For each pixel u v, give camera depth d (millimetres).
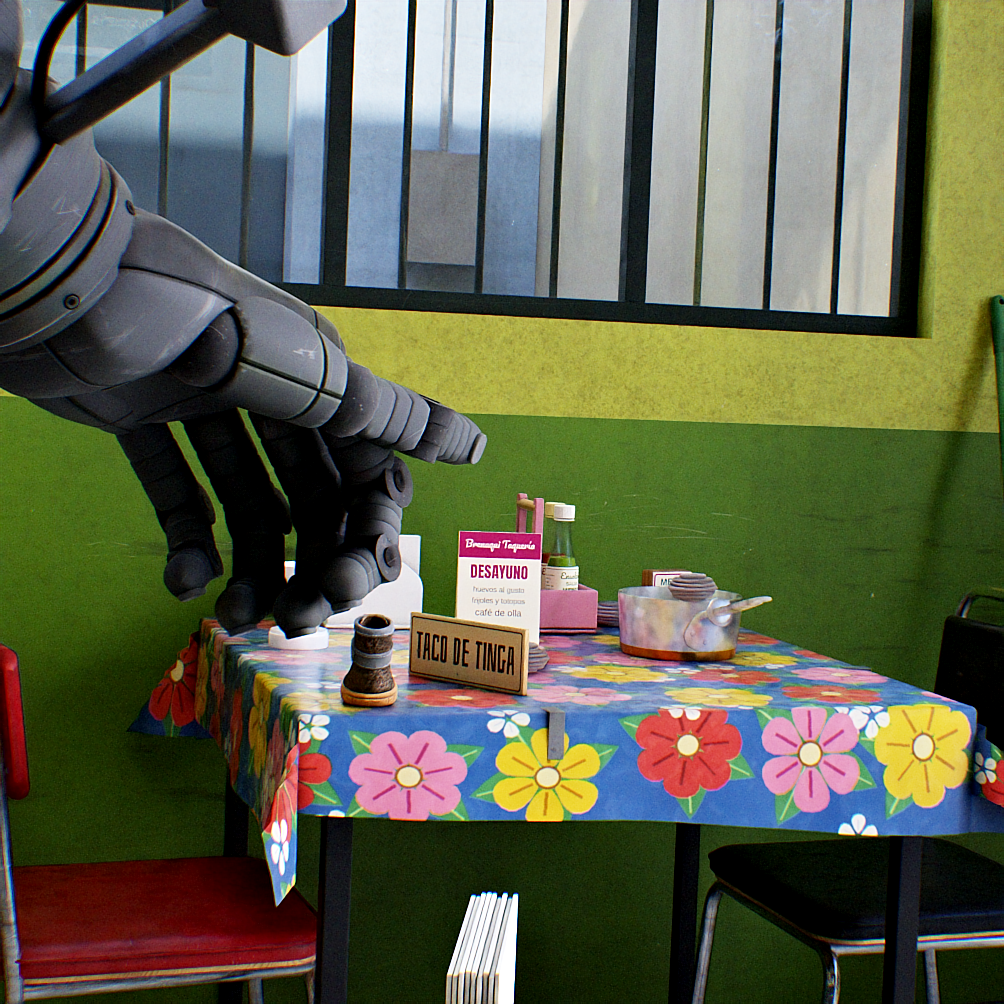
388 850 2992
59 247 465
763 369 3150
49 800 2827
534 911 3073
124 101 448
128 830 2865
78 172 464
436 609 2996
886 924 2344
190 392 557
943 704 2299
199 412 575
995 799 2273
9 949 2165
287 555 2918
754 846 2808
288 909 2379
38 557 2804
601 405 3065
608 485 3075
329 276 2973
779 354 3157
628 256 3125
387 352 2951
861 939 2475
